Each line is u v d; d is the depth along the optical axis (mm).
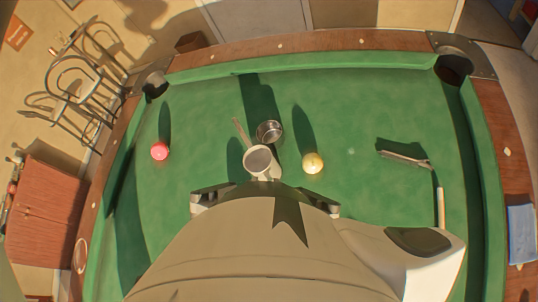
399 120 443
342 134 475
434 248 55
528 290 156
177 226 506
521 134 821
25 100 1294
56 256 1373
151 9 1608
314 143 488
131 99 763
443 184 353
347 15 1453
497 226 243
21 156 1296
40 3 1165
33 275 1239
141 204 573
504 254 215
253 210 63
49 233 1347
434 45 442
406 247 56
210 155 565
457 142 372
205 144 587
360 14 1410
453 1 984
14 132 1212
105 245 556
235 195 109
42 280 1325
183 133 634
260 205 67
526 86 888
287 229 51
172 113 693
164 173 592
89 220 568
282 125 535
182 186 552
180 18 1715
